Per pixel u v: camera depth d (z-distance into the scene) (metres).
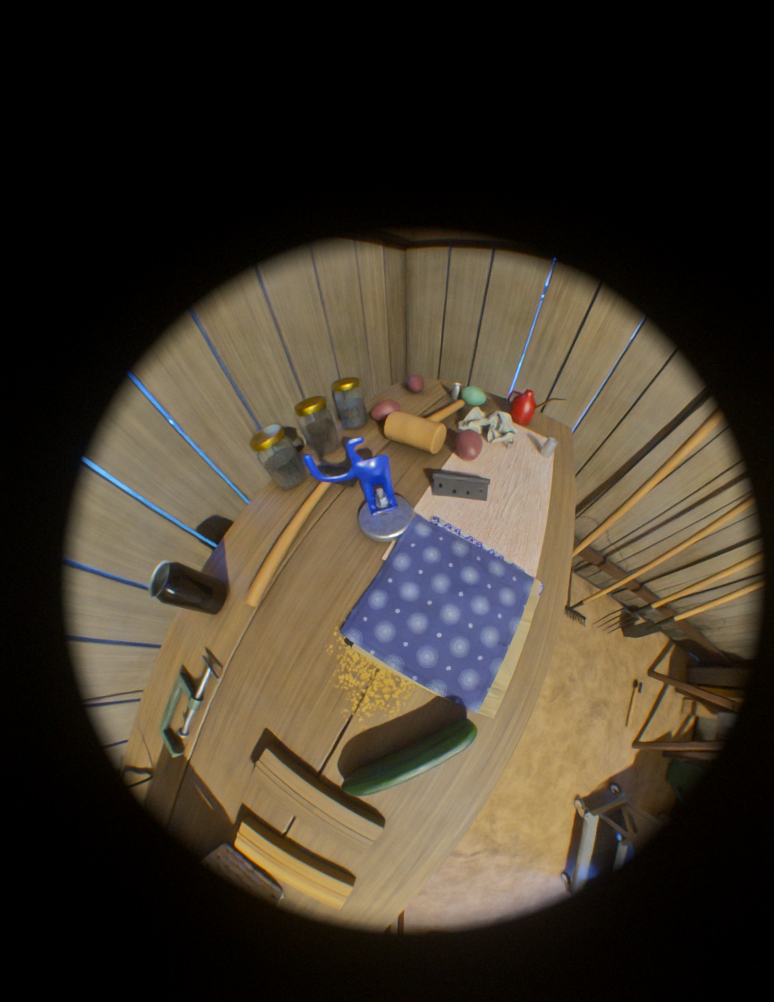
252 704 0.216
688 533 0.456
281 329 0.201
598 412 0.410
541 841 0.589
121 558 0.159
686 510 0.410
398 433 0.346
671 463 0.303
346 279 0.196
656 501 0.487
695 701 0.703
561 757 0.800
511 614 0.259
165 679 0.211
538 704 0.930
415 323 0.415
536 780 0.761
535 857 0.544
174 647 0.233
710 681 0.658
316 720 0.215
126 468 0.125
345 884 0.110
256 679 0.229
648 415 0.308
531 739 0.859
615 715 0.855
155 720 0.180
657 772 0.633
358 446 0.390
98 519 0.110
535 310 0.257
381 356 0.459
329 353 0.322
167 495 0.205
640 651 0.993
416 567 0.282
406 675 0.235
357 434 0.409
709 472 0.266
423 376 0.607
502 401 0.503
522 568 0.288
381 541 0.299
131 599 0.189
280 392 0.298
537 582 0.277
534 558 0.294
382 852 0.145
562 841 0.567
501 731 0.211
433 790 0.184
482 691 0.227
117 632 0.167
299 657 0.244
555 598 0.273
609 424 0.416
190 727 0.188
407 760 0.176
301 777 0.172
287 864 0.114
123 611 0.176
